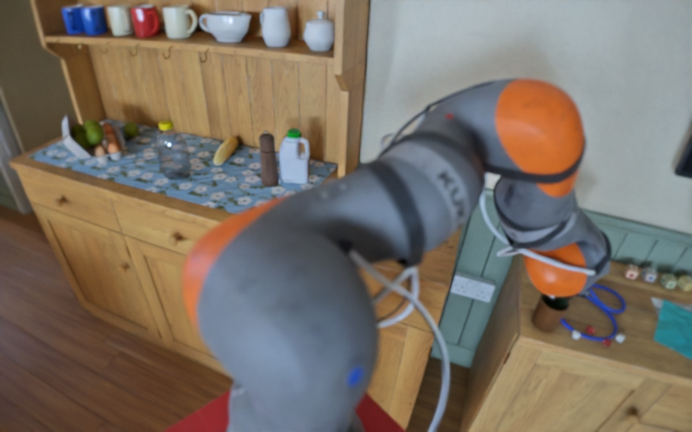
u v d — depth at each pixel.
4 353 1.655
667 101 0.920
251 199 1.158
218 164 1.303
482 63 1.056
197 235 1.151
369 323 0.360
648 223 1.103
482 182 0.475
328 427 0.393
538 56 0.992
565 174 0.522
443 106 0.576
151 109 1.549
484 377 1.269
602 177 1.091
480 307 1.512
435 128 0.516
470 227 1.339
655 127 0.964
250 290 0.339
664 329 0.954
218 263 0.371
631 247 1.156
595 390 0.980
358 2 0.978
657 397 0.905
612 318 0.984
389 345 1.108
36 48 2.326
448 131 0.513
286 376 0.325
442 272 0.918
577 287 0.738
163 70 1.421
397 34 1.098
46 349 1.698
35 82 2.382
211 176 1.265
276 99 1.313
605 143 1.039
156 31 1.200
